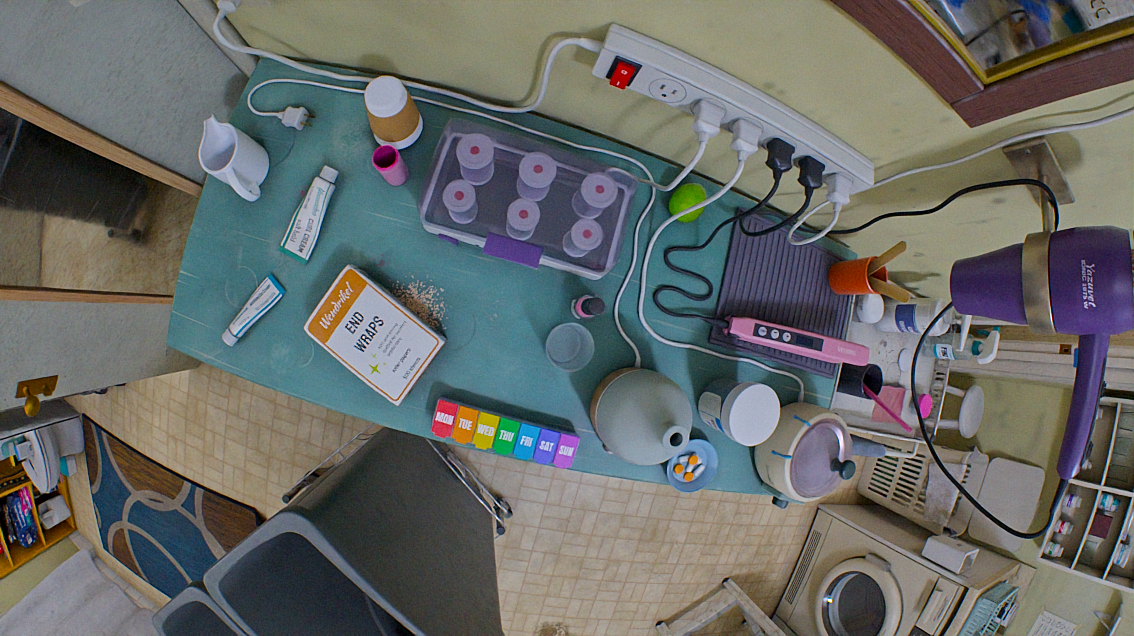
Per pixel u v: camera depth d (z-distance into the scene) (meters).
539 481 1.326
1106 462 0.568
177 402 1.025
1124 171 0.119
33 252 0.208
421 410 0.473
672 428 0.378
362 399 0.457
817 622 1.265
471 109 0.483
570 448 0.488
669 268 0.542
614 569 1.388
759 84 0.339
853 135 0.355
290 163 0.431
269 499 1.111
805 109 0.349
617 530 1.388
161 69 0.310
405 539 0.587
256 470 1.103
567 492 1.347
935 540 0.991
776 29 0.262
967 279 0.304
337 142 0.445
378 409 0.461
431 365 0.476
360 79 0.443
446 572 0.618
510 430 0.472
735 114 0.355
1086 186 0.187
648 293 0.536
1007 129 0.219
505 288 0.495
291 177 0.432
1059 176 0.207
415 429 0.471
